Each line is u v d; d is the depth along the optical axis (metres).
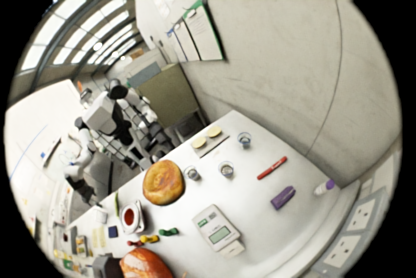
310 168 0.275
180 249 0.248
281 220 0.220
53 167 0.774
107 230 0.330
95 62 6.980
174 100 1.239
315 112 0.241
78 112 2.182
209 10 0.292
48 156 0.715
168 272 0.164
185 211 0.348
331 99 0.166
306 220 0.178
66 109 1.618
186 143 0.581
